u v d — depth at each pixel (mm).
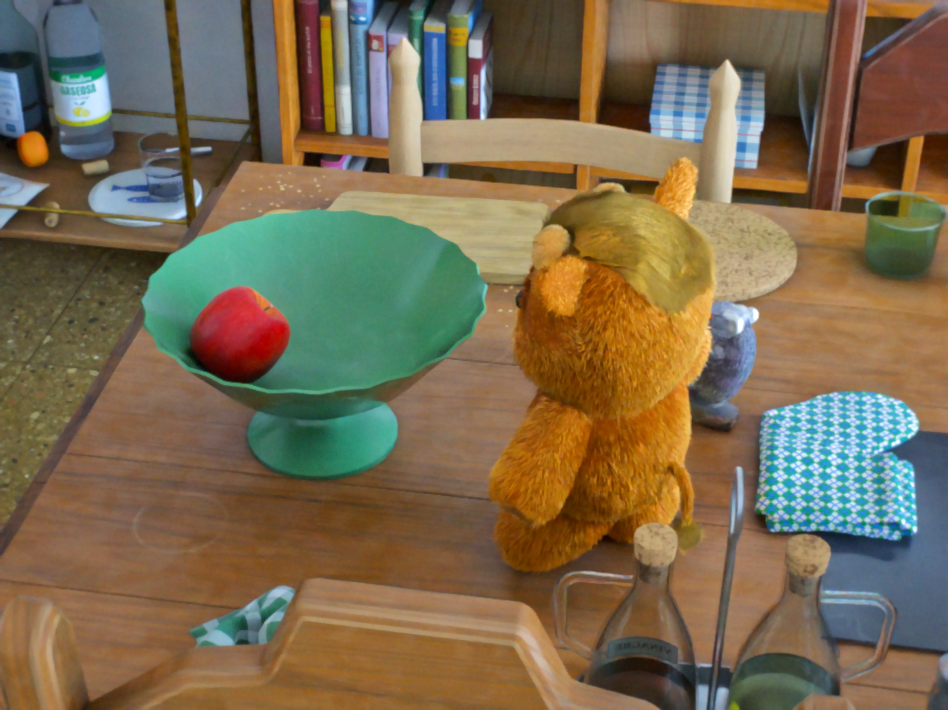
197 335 1302
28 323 2913
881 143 1761
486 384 1465
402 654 879
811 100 2761
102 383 1522
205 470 1363
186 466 1369
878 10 2410
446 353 1260
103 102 2834
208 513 1319
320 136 2709
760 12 2693
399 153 1811
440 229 1657
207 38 2907
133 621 1219
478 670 877
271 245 1426
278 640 898
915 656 1194
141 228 2684
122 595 1243
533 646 867
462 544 1290
